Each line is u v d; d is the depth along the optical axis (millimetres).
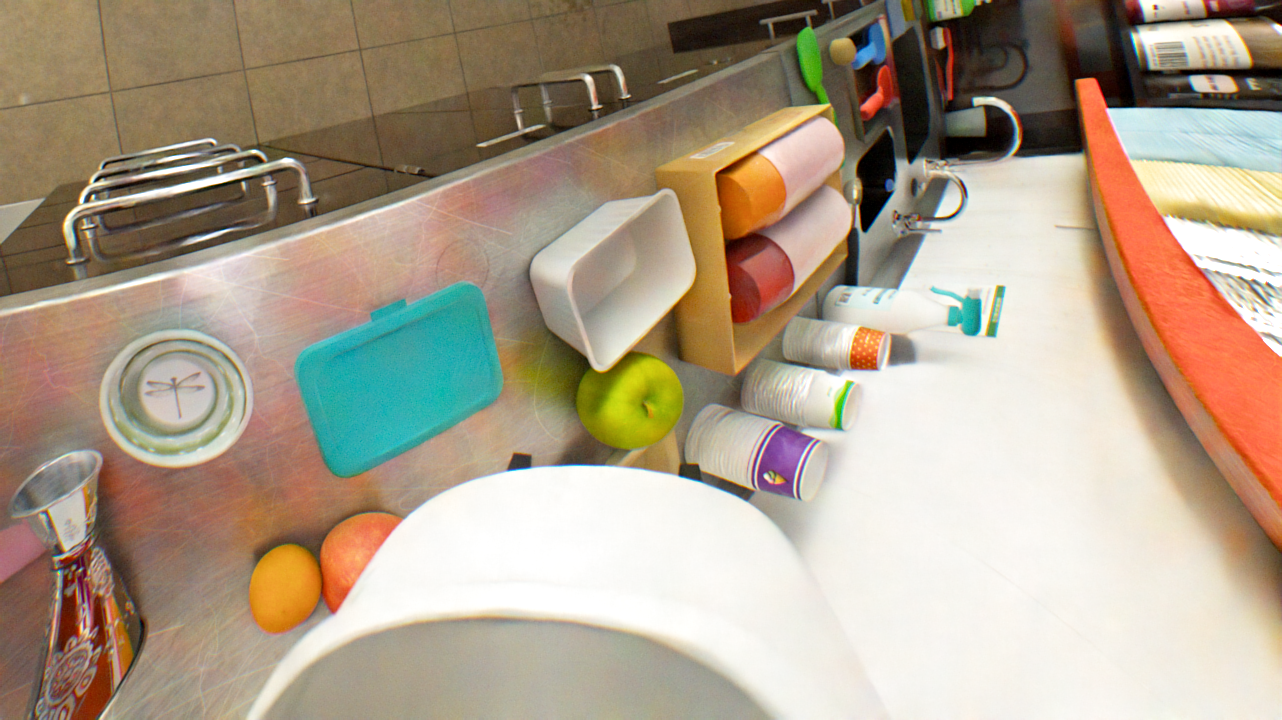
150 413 267
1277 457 284
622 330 444
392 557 59
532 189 479
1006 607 366
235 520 279
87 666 201
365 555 269
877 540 418
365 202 421
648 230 516
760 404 585
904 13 1296
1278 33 827
